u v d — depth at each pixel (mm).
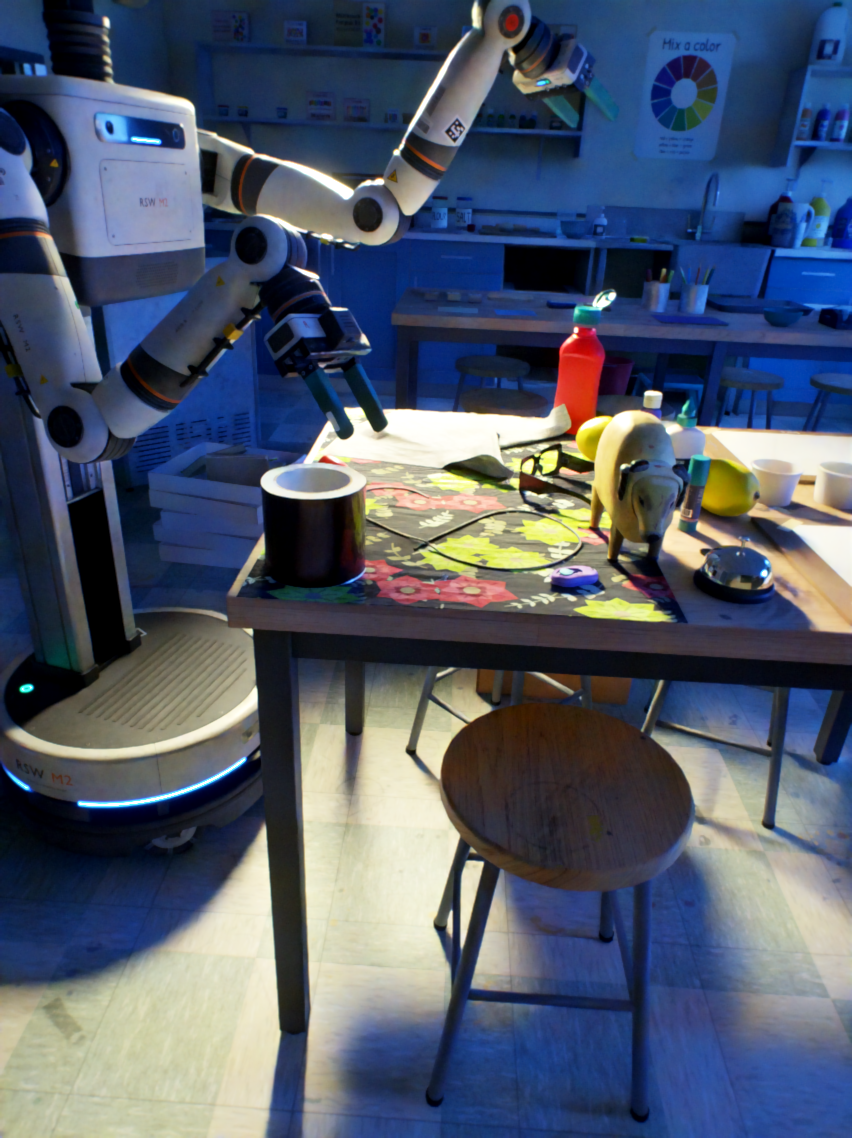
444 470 1166
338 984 1214
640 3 4132
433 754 1714
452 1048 1024
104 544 1487
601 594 825
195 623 1669
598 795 955
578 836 892
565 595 820
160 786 1318
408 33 4241
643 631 784
